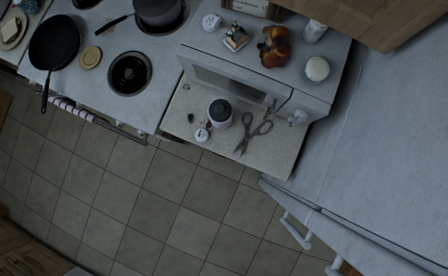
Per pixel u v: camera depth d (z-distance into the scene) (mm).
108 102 943
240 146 912
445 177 243
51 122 1861
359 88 629
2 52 965
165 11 859
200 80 881
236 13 693
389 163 380
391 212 324
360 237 379
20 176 1827
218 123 773
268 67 670
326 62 619
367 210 389
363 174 453
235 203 1809
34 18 976
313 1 431
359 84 638
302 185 797
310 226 596
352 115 616
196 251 1782
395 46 435
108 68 954
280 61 645
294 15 692
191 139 927
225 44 679
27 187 1819
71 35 949
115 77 937
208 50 684
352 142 558
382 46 458
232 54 683
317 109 673
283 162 919
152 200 1812
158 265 1773
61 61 940
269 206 1806
